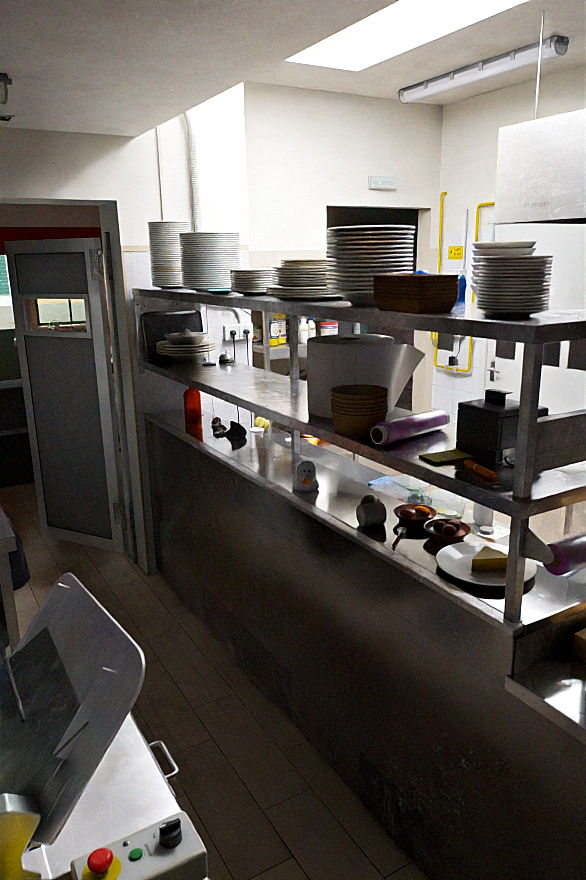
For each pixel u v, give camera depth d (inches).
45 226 238.83
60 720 44.04
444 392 213.34
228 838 86.41
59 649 50.36
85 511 166.65
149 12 67.67
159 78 92.35
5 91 88.52
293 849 84.62
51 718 44.69
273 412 93.81
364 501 86.89
